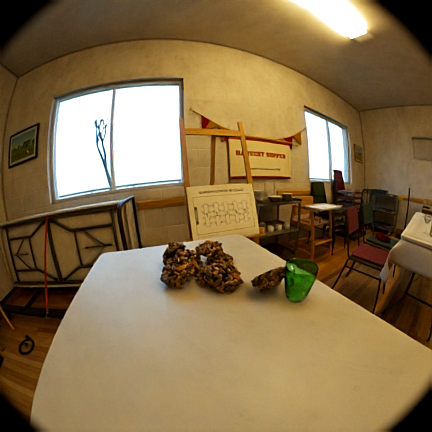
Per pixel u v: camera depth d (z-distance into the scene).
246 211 1.355
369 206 1.430
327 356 0.194
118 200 1.428
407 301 0.734
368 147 2.718
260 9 0.705
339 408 0.085
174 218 1.780
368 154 2.776
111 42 0.973
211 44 1.392
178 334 0.300
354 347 0.186
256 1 0.591
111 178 1.529
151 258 0.673
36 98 0.839
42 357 0.488
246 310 0.367
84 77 1.041
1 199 0.889
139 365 0.213
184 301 0.411
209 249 0.572
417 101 0.889
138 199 1.613
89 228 1.252
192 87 1.505
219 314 0.360
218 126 1.692
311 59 1.430
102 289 0.438
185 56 1.361
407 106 1.258
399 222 2.230
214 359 0.238
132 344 0.260
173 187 1.707
